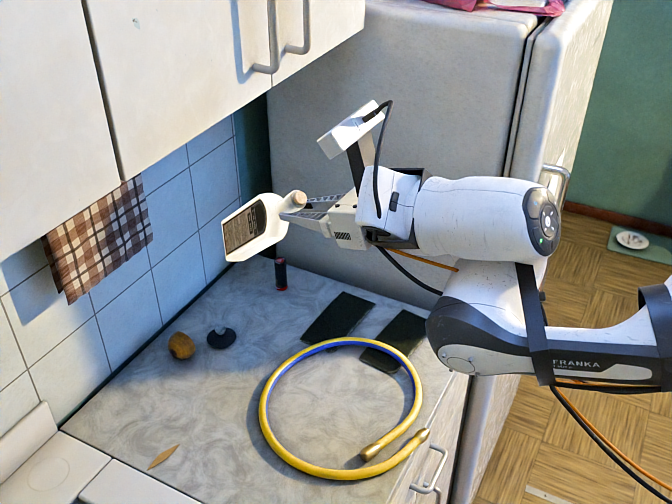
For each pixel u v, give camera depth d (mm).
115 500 1043
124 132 687
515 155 1172
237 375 1261
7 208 584
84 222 1005
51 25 571
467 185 673
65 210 645
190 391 1228
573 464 2110
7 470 1072
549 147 1202
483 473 1937
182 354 1265
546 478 2068
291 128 1365
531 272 692
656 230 3145
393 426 1165
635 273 2907
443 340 687
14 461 1080
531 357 649
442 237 686
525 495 2019
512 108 1135
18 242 605
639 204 3132
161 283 1320
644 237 3089
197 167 1318
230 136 1391
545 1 1173
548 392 2352
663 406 2303
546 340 646
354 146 720
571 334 641
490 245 655
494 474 2079
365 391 1230
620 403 2313
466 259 728
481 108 1147
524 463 2112
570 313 2693
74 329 1134
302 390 1231
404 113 1223
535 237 636
